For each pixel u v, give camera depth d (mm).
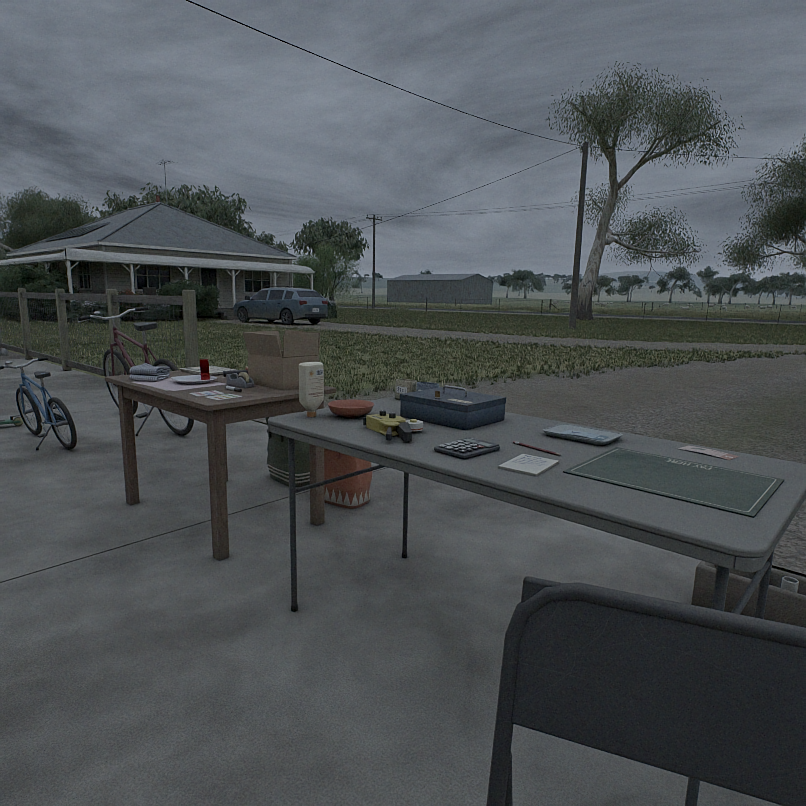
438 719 1579
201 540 2699
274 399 2536
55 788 1337
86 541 2665
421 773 1399
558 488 1296
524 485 1312
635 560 2576
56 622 2008
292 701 1639
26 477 3564
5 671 1744
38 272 22679
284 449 3450
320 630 1990
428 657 1851
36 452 4121
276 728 1535
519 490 1289
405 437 1666
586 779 1390
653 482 1340
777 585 2092
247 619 2049
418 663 1820
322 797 1326
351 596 2220
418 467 1501
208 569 2416
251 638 1936
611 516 1146
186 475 3663
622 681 634
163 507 3107
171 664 1792
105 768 1396
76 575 2343
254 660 1819
